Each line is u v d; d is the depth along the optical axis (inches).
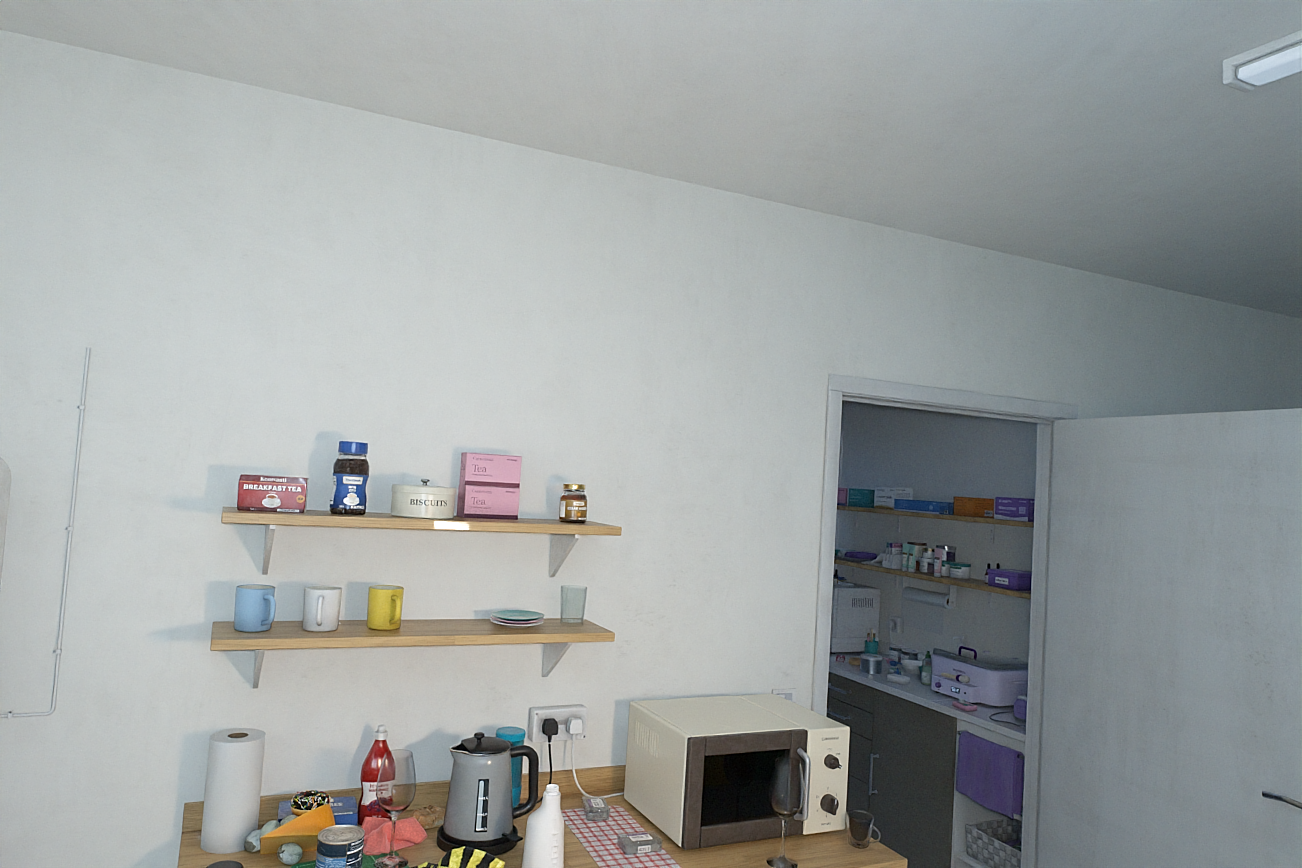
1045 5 60.26
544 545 92.35
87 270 75.69
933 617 177.92
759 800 89.13
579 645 93.72
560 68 74.15
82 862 74.55
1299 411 93.57
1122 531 112.45
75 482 74.71
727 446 101.91
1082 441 119.29
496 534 90.22
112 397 76.25
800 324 106.58
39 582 73.73
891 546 181.53
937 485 179.81
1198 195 94.49
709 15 64.26
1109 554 113.97
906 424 189.49
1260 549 96.23
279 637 73.81
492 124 87.12
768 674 103.53
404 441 86.56
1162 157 84.93
